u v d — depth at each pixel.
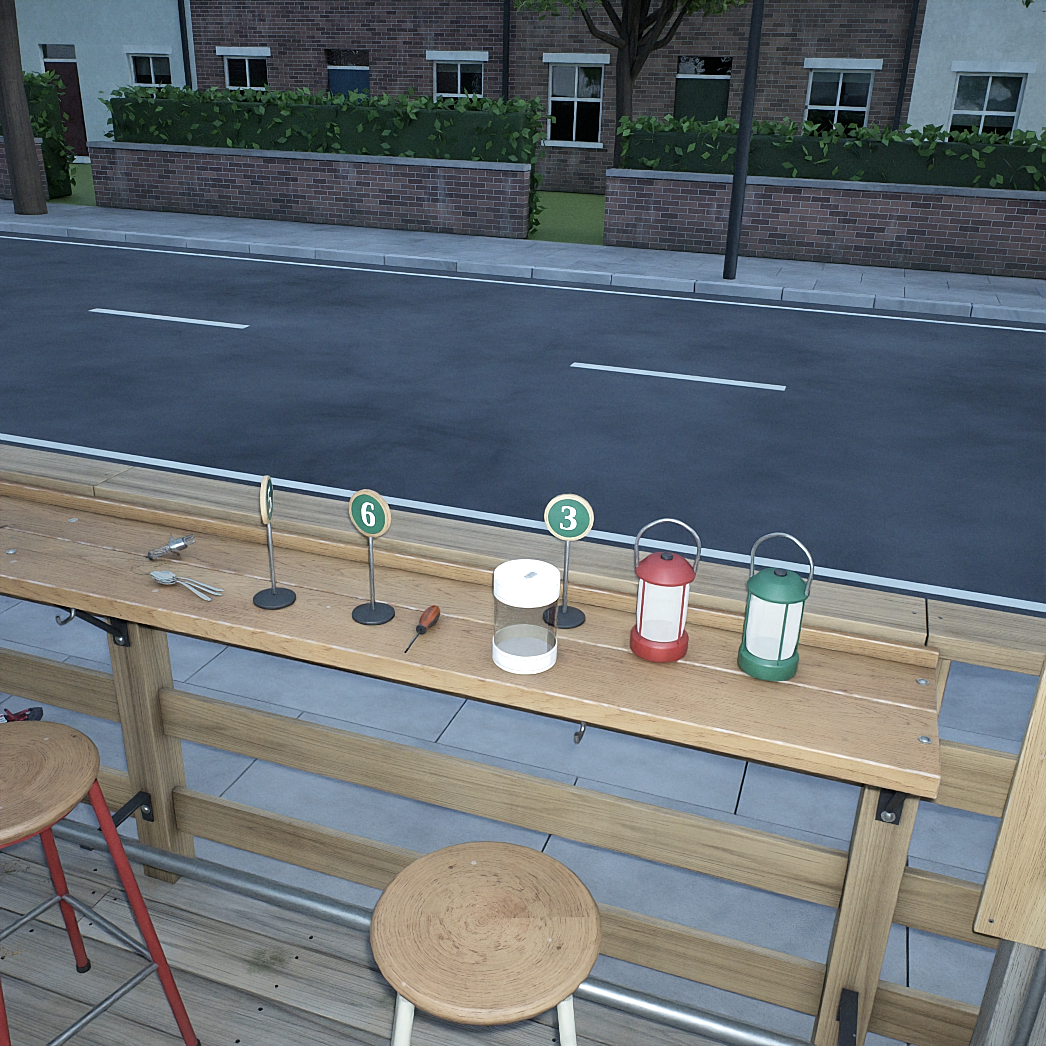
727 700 1.471
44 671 2.376
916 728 1.419
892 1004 1.918
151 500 1.998
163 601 1.701
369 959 2.266
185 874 2.095
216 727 2.253
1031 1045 1.637
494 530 1.889
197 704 2.246
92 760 1.747
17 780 1.695
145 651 2.209
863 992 1.888
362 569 1.834
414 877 1.511
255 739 2.226
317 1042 2.066
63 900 2.082
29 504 2.068
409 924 1.426
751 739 1.392
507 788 2.037
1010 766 1.662
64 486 2.062
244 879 2.061
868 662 1.582
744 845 1.896
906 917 1.836
